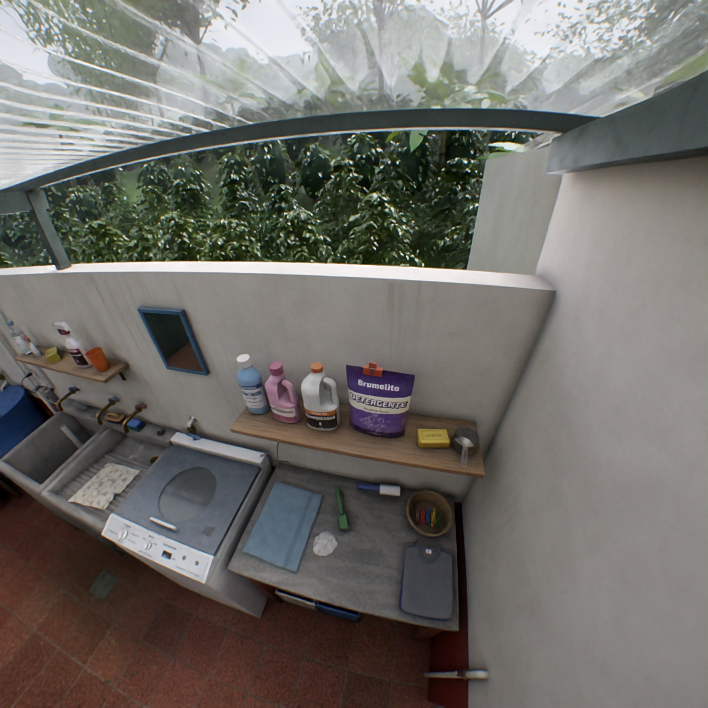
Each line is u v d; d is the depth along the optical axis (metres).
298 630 1.407
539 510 0.600
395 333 0.834
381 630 1.398
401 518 1.195
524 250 0.866
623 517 0.350
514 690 0.484
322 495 1.292
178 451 1.425
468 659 0.789
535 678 0.432
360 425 0.923
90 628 1.305
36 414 1.981
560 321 0.620
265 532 1.149
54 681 1.089
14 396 1.855
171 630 1.364
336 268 0.834
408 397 0.822
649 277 0.357
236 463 1.364
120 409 1.621
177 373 1.227
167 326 1.038
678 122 0.232
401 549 1.084
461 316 0.752
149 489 1.232
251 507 1.265
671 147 0.245
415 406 0.989
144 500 1.183
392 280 0.741
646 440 0.336
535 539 0.590
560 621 0.423
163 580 1.600
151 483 1.259
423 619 0.872
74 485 1.343
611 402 0.423
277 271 0.831
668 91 0.240
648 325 0.357
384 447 0.889
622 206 0.416
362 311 0.818
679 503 0.262
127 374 1.353
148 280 0.947
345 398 1.050
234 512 1.150
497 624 0.667
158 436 1.512
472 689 0.687
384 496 1.288
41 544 1.689
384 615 0.891
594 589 0.367
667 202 0.317
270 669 1.240
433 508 1.200
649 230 0.356
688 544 0.237
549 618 0.458
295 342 0.948
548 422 0.626
